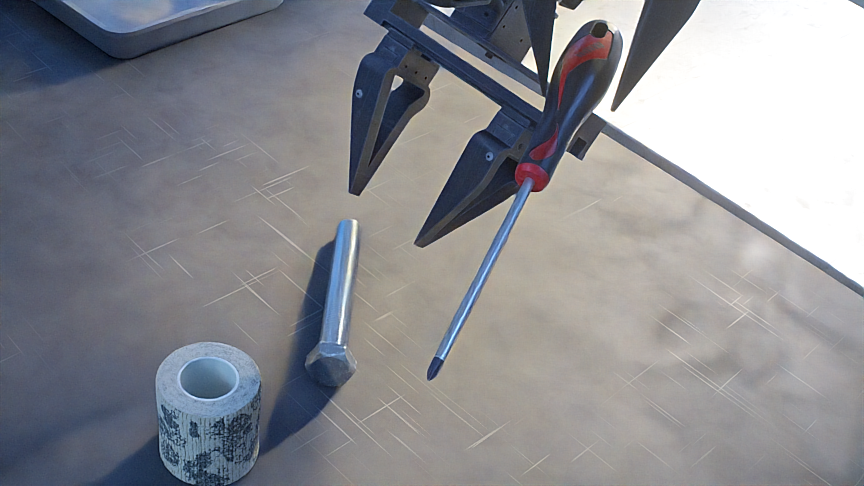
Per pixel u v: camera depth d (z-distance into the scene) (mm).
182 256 633
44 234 632
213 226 659
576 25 997
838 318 668
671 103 904
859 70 1016
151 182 686
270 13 888
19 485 488
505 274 659
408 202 704
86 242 631
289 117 766
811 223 790
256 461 521
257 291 618
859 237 785
